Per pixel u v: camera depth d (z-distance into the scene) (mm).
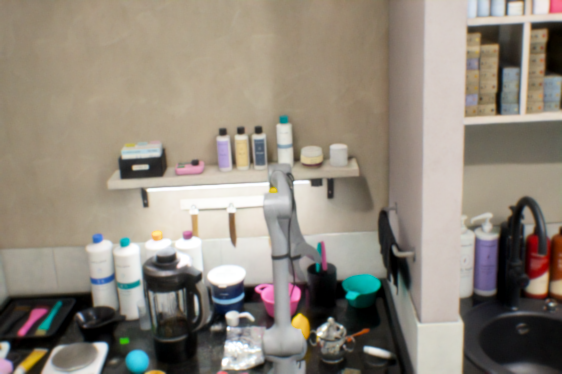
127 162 2158
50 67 2185
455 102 1590
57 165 2277
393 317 2106
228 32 2145
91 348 2027
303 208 2306
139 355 1938
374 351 1952
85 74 2189
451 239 1687
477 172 2251
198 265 2241
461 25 1541
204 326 2166
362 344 2034
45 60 2179
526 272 2224
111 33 2151
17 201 2315
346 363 1947
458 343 1757
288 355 1850
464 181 2260
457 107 1594
